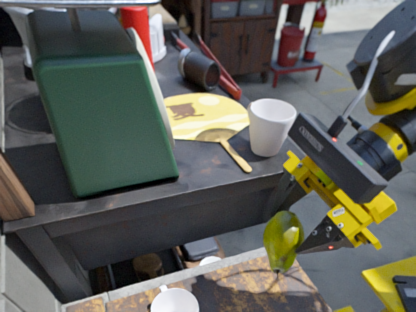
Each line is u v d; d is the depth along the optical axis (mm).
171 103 668
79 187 436
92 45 337
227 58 2416
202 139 581
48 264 509
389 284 657
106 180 444
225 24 2226
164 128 418
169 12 2259
